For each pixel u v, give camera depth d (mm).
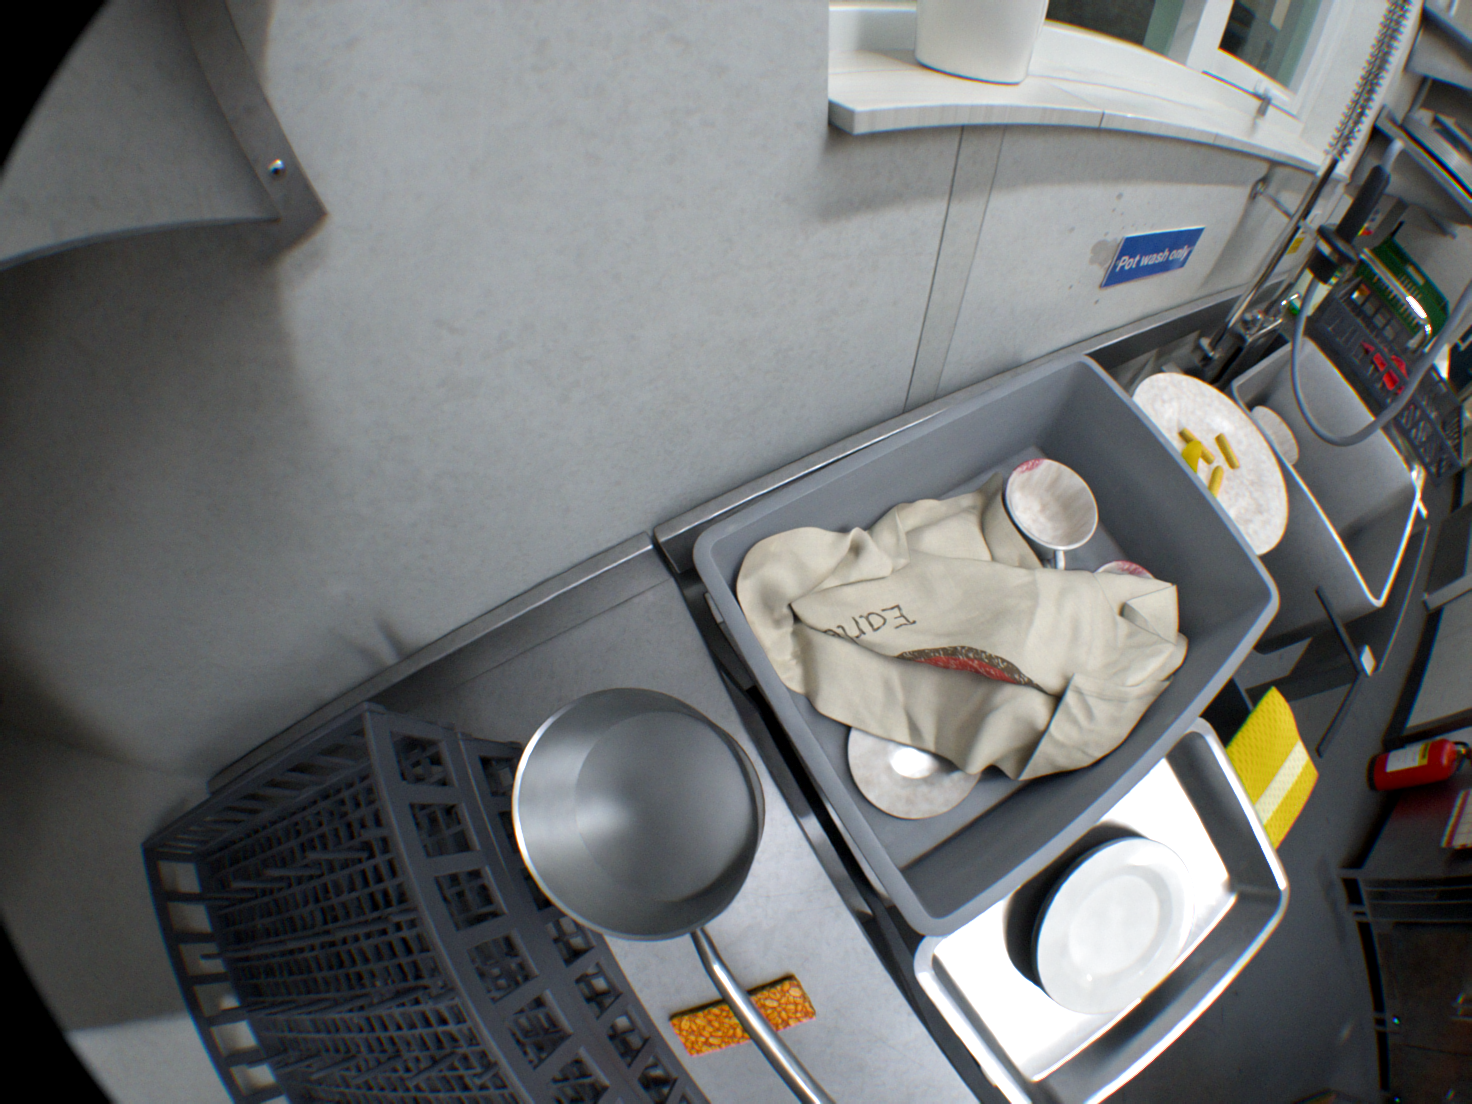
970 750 339
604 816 379
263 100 52
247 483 163
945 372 449
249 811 335
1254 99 355
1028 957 320
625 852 366
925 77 209
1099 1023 279
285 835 255
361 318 155
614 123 152
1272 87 333
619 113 149
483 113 119
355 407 185
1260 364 623
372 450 211
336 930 180
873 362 386
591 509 363
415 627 351
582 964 279
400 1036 192
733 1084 274
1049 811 294
